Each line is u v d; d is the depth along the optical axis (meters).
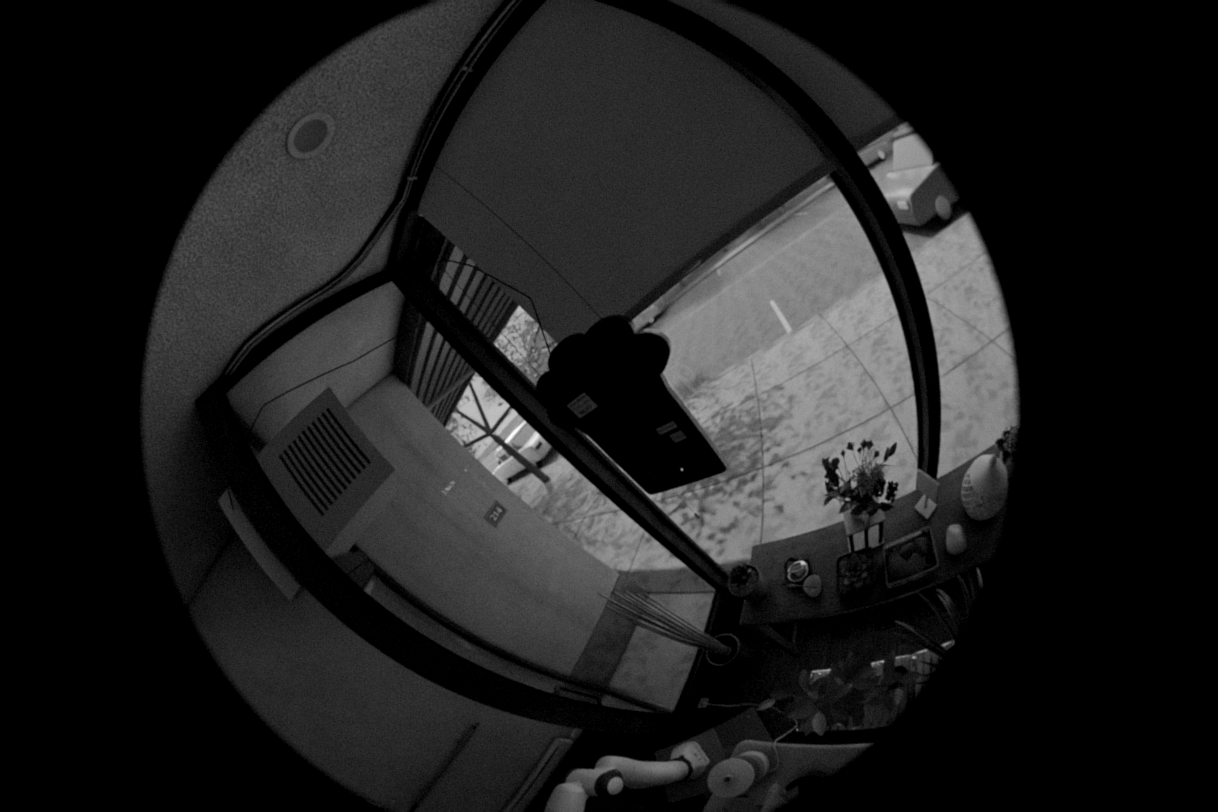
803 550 0.668
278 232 0.295
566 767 0.910
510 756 0.868
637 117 0.341
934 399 0.298
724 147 0.320
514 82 0.322
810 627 0.932
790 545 0.730
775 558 0.745
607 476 1.157
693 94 0.252
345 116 0.187
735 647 1.103
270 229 0.262
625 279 0.629
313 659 0.600
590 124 0.385
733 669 1.098
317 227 0.416
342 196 0.409
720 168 0.359
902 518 0.383
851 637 0.641
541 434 1.098
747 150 0.301
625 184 0.470
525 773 0.794
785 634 1.038
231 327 0.306
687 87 0.243
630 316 0.681
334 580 0.445
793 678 0.330
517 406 1.075
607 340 0.657
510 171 0.528
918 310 0.248
